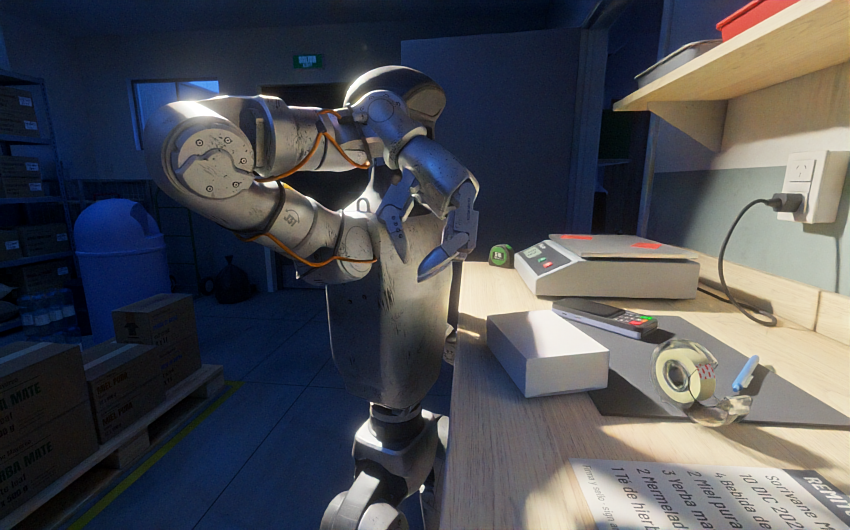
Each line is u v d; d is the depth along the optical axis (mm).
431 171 355
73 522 1330
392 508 555
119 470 1540
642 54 3744
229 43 3651
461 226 346
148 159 284
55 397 1316
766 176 781
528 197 2378
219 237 4079
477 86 2310
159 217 3838
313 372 2383
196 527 1311
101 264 2286
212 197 293
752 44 541
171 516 1354
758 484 315
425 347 560
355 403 2049
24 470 1230
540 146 2304
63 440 1348
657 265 784
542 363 435
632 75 3791
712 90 810
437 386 2221
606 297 835
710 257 925
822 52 574
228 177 294
